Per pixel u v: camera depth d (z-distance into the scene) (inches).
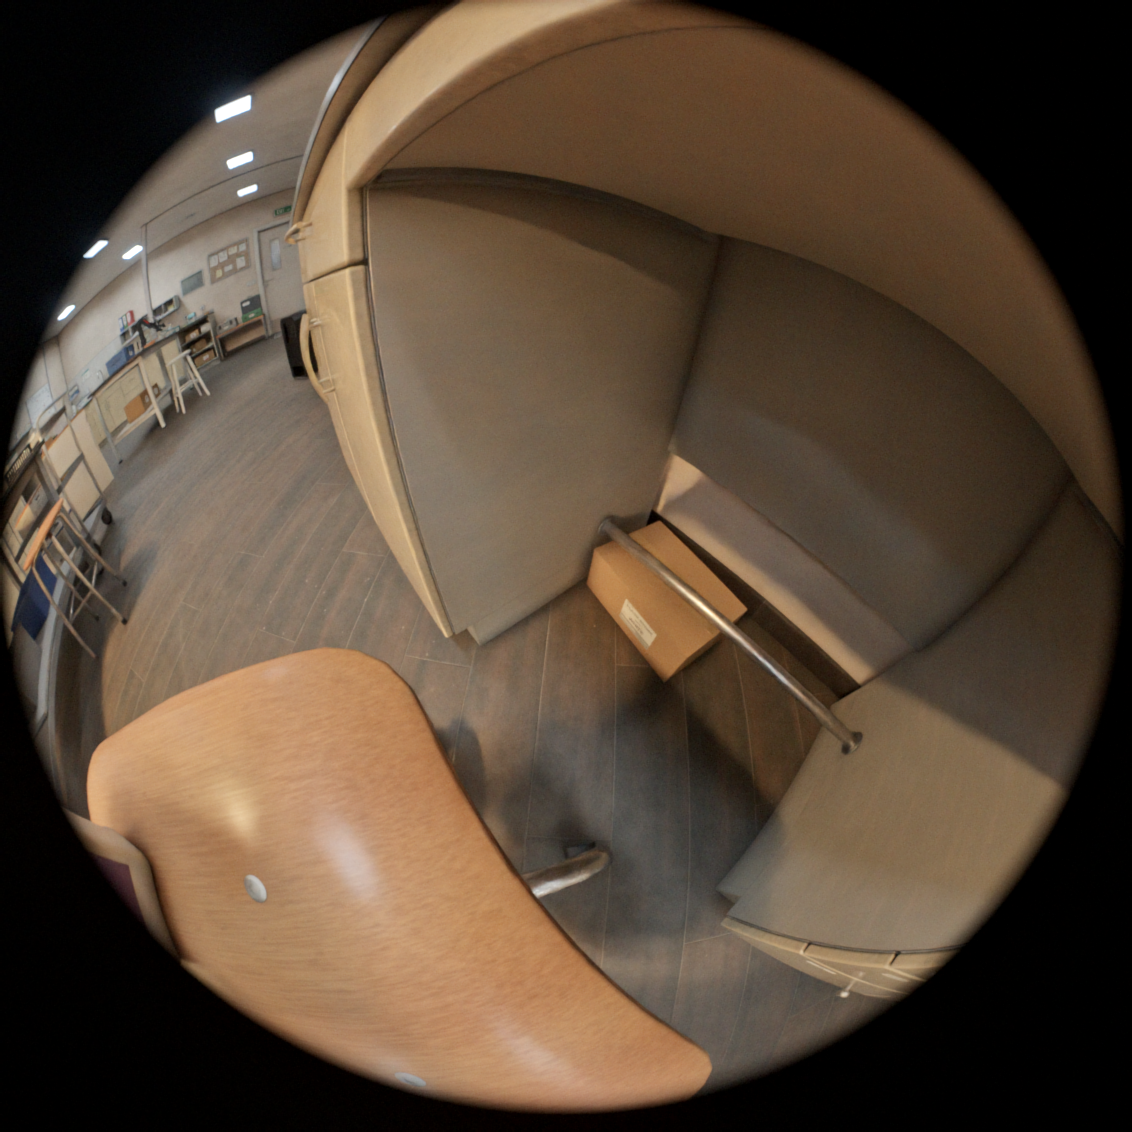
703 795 20.19
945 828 3.86
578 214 9.61
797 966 5.56
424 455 13.40
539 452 18.16
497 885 4.38
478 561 20.50
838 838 10.02
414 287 8.49
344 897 3.13
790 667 27.69
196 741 3.92
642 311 15.79
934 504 12.37
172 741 3.57
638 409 21.67
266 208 75.16
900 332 9.85
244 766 4.13
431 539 16.70
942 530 12.31
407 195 5.84
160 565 26.76
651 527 31.42
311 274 13.09
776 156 2.21
